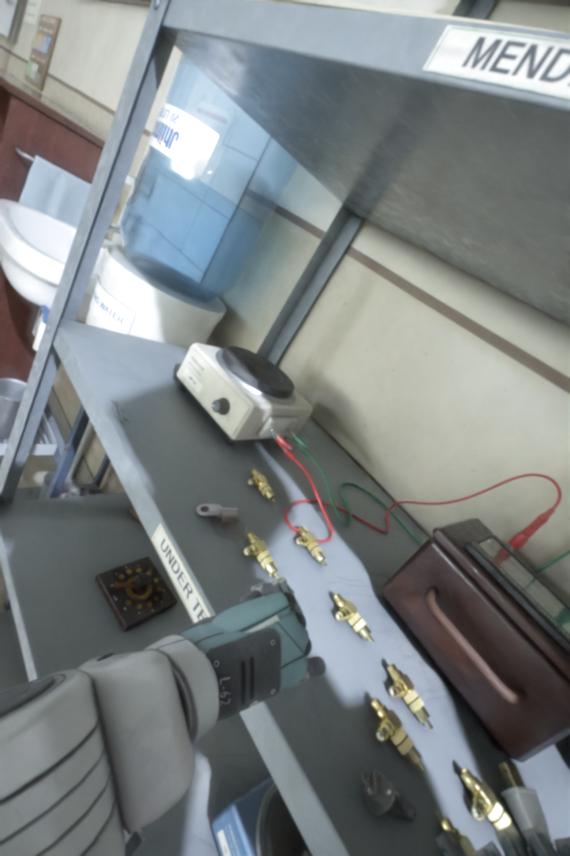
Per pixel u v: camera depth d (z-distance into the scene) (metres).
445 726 0.330
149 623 0.668
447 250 0.552
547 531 0.536
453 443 0.624
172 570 0.336
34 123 1.174
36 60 2.124
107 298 0.771
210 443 0.500
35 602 0.597
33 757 0.105
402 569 0.407
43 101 1.252
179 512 0.369
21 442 0.651
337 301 0.780
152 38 0.402
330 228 0.750
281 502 0.477
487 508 0.586
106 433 0.426
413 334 0.676
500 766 0.315
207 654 0.174
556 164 0.210
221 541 0.367
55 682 0.131
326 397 0.786
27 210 1.129
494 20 0.615
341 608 0.365
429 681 0.363
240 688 0.178
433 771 0.289
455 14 0.616
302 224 0.849
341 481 0.619
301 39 0.273
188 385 0.552
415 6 0.704
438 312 0.650
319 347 0.803
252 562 0.367
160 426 0.469
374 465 0.710
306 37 0.270
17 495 1.111
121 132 0.436
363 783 0.254
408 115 0.260
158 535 0.352
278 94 0.378
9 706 0.115
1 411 0.742
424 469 0.651
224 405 0.499
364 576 0.444
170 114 0.652
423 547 0.395
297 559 0.406
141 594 0.688
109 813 0.118
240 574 0.347
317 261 0.786
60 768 0.109
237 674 0.177
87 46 1.693
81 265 0.532
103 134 1.534
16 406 0.745
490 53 0.191
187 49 0.421
